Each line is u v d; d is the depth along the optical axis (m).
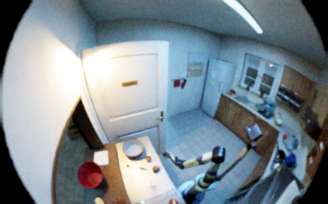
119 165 0.910
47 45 0.199
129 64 0.971
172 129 2.630
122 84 1.028
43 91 0.213
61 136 0.295
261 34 1.086
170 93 2.706
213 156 0.559
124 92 1.082
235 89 2.666
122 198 0.527
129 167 0.909
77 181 1.025
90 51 0.715
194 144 2.197
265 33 0.934
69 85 0.494
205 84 3.192
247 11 0.573
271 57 1.412
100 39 1.403
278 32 0.596
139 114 1.299
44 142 0.163
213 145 2.134
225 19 1.124
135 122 1.327
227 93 2.470
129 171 0.867
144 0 0.779
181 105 3.105
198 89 3.139
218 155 0.538
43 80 0.211
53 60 0.282
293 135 0.849
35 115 0.145
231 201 0.796
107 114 1.092
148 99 1.268
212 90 2.803
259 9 0.423
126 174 0.830
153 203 0.590
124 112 1.190
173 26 1.896
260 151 1.559
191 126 2.732
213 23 1.531
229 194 1.055
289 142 0.753
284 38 0.612
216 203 0.967
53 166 0.156
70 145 1.708
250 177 1.024
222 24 1.440
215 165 0.592
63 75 0.410
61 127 0.327
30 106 0.120
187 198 1.060
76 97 0.596
